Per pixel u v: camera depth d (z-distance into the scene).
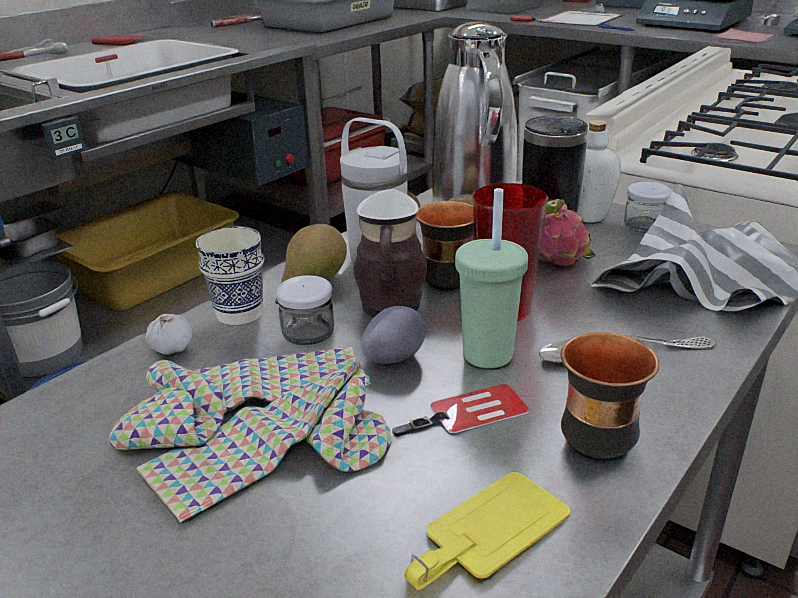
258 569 0.567
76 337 2.079
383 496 0.632
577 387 0.633
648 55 3.156
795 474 1.411
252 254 0.850
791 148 1.430
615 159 1.075
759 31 2.495
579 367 0.675
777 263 0.900
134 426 0.681
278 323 0.888
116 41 2.465
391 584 0.552
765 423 1.405
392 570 0.563
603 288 0.943
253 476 0.646
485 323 0.758
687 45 2.397
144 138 2.095
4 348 1.861
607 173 1.069
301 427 0.678
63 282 2.113
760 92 1.703
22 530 0.607
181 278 2.468
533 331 0.857
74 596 0.548
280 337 0.860
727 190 1.269
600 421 0.634
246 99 2.531
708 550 1.277
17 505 0.632
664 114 1.599
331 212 2.776
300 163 2.519
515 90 3.261
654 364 0.629
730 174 1.312
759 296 0.845
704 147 1.366
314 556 0.577
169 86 1.997
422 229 0.921
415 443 0.691
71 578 0.563
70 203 2.747
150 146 2.416
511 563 0.566
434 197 1.150
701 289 0.889
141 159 2.413
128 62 2.381
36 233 2.331
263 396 0.735
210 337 0.864
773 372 1.354
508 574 0.557
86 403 0.758
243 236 0.895
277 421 0.696
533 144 0.989
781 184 1.264
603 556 0.569
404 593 0.544
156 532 0.602
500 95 0.998
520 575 0.555
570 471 0.652
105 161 2.305
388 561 0.571
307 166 2.550
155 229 2.745
